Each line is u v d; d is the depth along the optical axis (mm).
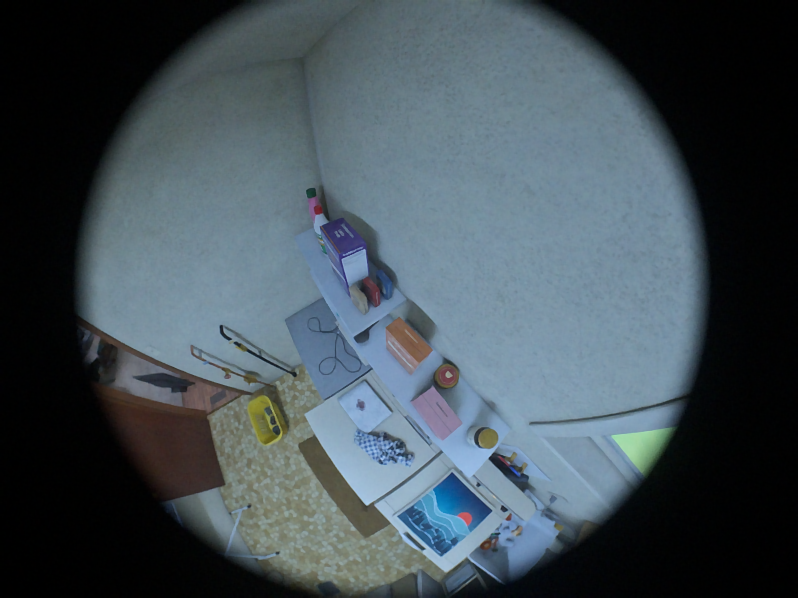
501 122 166
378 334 914
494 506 513
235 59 201
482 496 564
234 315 957
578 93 73
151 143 206
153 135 196
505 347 375
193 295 674
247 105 383
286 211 831
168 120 209
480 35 93
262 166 602
